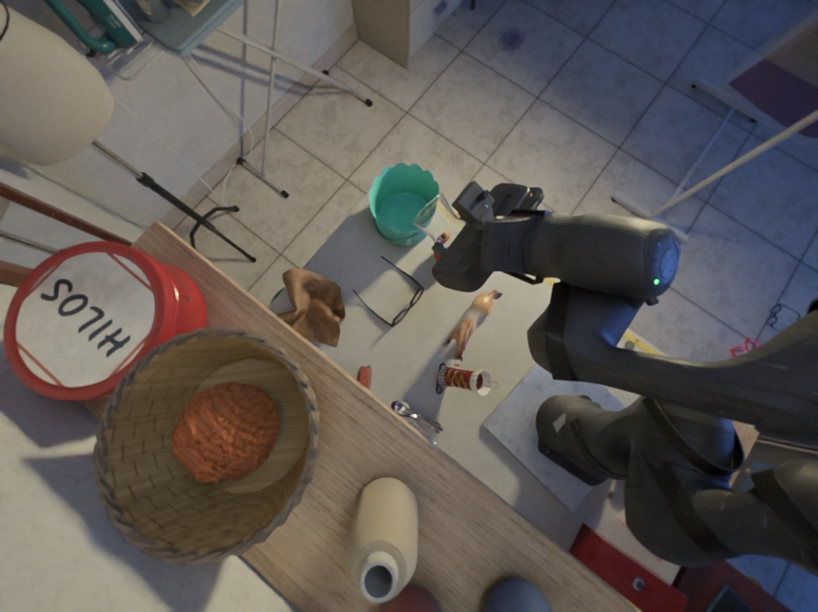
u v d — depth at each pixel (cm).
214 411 26.4
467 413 81.6
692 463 42.0
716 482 41.3
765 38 201.9
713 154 185.9
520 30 203.1
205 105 151.0
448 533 31.7
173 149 151.5
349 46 200.3
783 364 26.3
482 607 30.4
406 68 196.2
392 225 91.3
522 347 84.8
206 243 175.2
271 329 35.6
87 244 30.8
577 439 63.0
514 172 183.6
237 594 28.1
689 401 31.2
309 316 86.3
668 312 167.8
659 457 44.5
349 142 187.4
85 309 29.7
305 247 174.8
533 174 183.4
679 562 41.4
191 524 27.5
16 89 72.4
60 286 30.1
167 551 24.5
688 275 171.7
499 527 31.8
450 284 48.9
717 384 28.6
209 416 26.0
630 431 50.6
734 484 125.6
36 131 79.0
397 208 92.2
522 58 198.9
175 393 31.6
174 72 132.2
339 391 34.3
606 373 35.6
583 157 185.5
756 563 145.3
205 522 28.0
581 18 204.9
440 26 203.7
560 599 30.6
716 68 197.5
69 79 79.1
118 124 127.5
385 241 90.6
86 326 29.4
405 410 79.3
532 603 26.9
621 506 77.4
